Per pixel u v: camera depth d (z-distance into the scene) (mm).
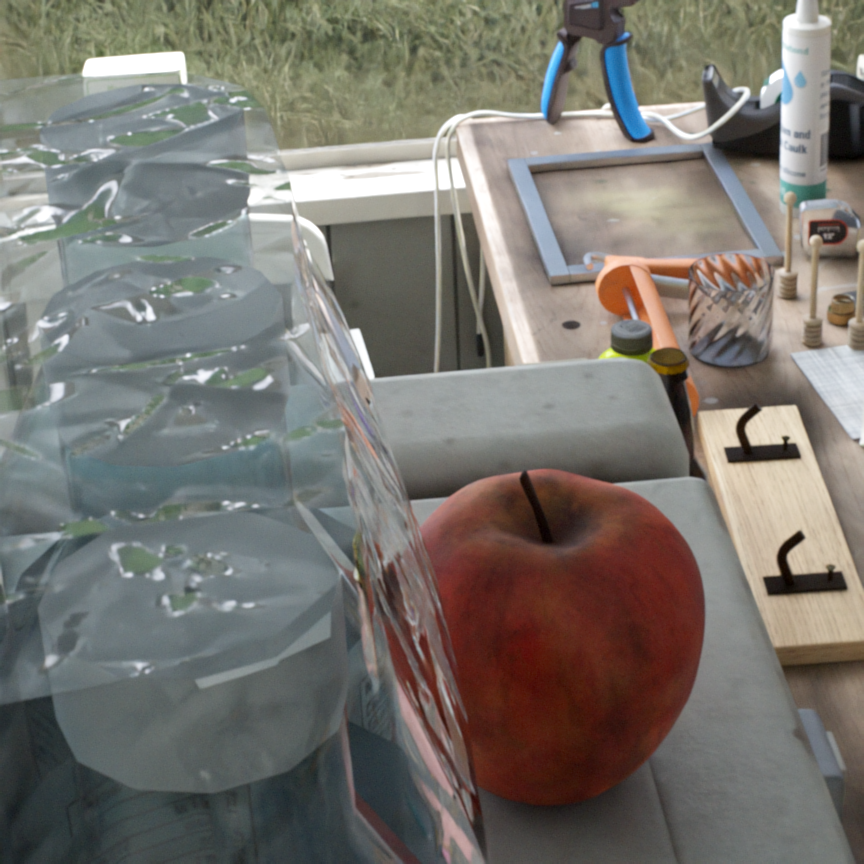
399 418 674
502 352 2854
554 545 490
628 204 2408
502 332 2840
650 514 496
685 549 495
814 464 1914
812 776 518
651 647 477
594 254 2246
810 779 516
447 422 670
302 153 2778
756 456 1925
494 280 2352
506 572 478
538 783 492
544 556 479
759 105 2540
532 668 473
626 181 2483
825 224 2279
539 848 500
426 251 2775
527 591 474
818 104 2318
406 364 2850
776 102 2504
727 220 2385
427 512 624
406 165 2783
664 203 2429
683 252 2323
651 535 488
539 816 510
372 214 2726
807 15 2281
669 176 2467
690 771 521
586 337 2171
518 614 473
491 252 2357
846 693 1665
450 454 658
